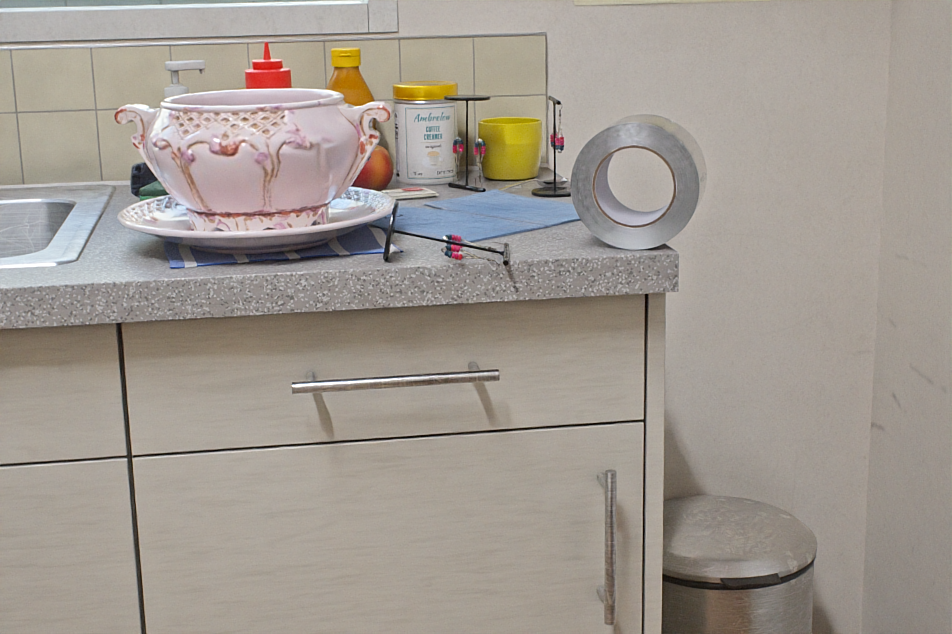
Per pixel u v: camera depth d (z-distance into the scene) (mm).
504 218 1570
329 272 1334
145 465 1391
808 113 2026
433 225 1536
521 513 1467
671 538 1905
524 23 1931
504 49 1927
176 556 1418
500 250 1411
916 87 1950
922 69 1930
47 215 1767
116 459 1386
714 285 2065
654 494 1487
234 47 1869
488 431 1447
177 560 1419
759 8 1979
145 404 1376
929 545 1990
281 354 1386
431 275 1351
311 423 1408
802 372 2120
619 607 1511
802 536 1921
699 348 2084
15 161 1858
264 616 1448
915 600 2043
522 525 1471
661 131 1368
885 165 2059
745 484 2148
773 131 2024
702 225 2040
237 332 1374
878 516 2151
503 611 1490
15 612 1404
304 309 1339
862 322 2117
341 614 1461
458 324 1408
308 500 1426
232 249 1395
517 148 1833
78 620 1417
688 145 1384
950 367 1900
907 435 2038
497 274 1361
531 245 1433
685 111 1996
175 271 1342
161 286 1312
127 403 1403
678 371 2087
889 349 2080
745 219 2048
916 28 1940
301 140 1362
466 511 1457
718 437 2123
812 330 2106
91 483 1386
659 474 1482
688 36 1972
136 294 1310
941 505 1948
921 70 1933
